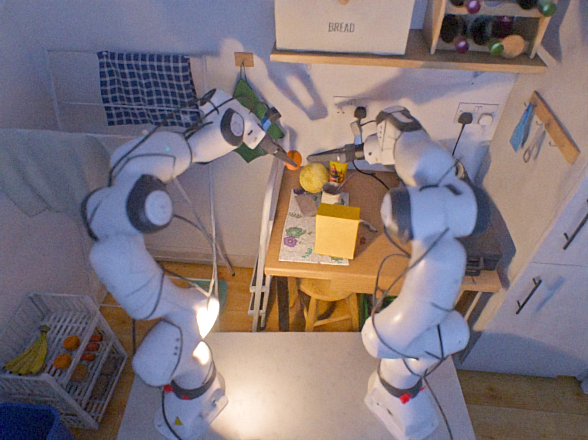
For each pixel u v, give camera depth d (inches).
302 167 69.67
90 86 62.80
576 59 41.80
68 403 58.08
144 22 55.08
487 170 62.87
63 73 61.64
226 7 52.75
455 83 57.16
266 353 50.39
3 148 43.25
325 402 46.14
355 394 46.82
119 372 70.90
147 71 58.32
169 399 42.82
